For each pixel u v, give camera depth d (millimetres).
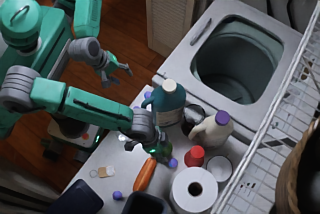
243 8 1424
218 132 933
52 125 1703
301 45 656
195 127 964
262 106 1181
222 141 1017
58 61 1102
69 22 1147
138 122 770
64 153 2037
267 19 1395
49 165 1996
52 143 1712
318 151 459
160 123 1098
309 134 415
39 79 676
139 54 2408
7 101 642
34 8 762
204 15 1399
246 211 859
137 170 1075
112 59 912
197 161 1008
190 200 806
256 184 920
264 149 1036
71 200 923
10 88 635
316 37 1247
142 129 762
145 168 1046
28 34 766
